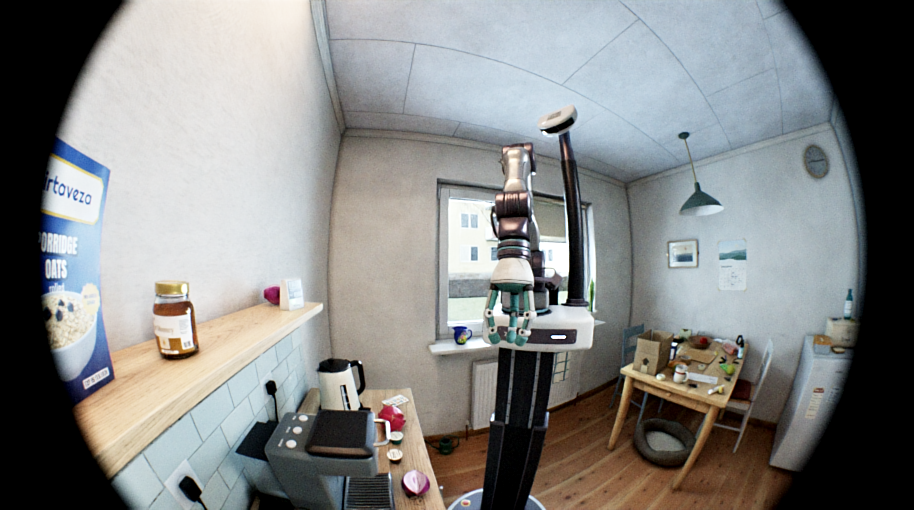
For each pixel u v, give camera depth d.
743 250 0.932
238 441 0.262
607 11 0.449
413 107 1.278
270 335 0.313
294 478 0.225
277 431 0.279
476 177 1.726
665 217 1.796
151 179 0.135
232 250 0.405
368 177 1.502
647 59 0.608
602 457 1.038
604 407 1.678
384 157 1.539
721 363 0.751
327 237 1.371
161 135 0.133
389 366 1.465
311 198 1.010
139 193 0.114
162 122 0.125
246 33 0.229
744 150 0.789
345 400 0.653
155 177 0.143
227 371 0.175
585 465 1.014
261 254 0.557
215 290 0.331
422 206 1.598
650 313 1.934
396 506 0.317
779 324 0.483
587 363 1.971
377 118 1.367
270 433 0.299
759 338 0.660
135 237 0.115
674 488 0.452
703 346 1.037
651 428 1.079
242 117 0.355
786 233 0.483
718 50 0.297
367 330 1.444
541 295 0.557
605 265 2.087
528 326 0.331
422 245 1.583
